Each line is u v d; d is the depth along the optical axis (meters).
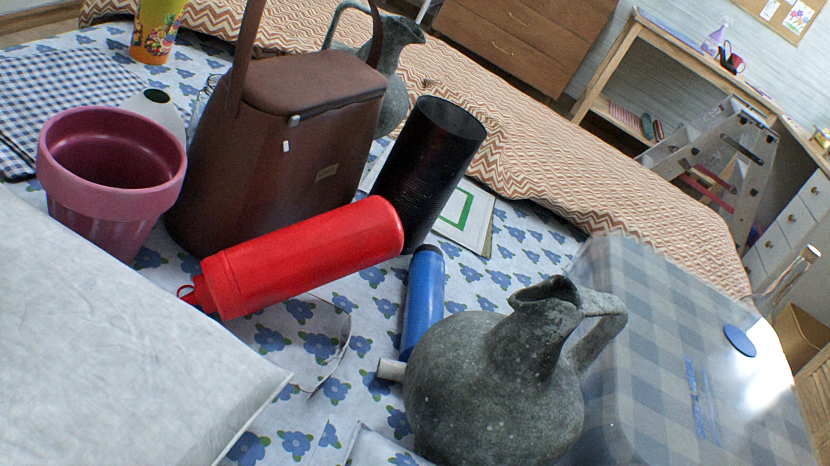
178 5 0.909
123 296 0.445
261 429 0.542
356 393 0.628
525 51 3.576
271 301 0.606
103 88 0.823
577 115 3.559
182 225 0.653
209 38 1.130
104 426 0.358
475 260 0.935
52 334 0.380
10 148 0.648
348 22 1.545
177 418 0.402
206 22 1.043
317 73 0.681
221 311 0.585
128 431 0.368
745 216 2.521
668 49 3.258
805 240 2.485
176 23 0.934
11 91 0.718
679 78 3.794
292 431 0.556
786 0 3.377
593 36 3.423
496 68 4.076
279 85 0.617
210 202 0.628
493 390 0.494
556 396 0.513
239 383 0.466
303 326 0.669
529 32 3.523
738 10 3.510
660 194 1.608
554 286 0.504
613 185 1.464
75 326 0.395
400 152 0.783
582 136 1.682
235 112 0.591
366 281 0.779
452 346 0.525
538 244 1.069
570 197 1.277
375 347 0.694
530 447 0.482
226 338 0.493
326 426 0.503
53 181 0.504
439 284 0.763
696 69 3.253
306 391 0.601
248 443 0.525
